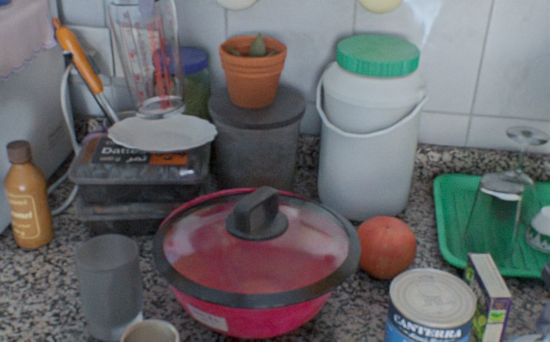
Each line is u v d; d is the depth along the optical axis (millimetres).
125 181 885
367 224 867
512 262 911
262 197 722
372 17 1011
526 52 1005
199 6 1039
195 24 1055
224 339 774
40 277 863
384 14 1006
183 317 805
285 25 1036
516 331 799
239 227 715
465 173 1096
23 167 867
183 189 902
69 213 994
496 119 1066
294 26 1035
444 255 896
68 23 1084
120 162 903
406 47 925
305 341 775
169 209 982
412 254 853
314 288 667
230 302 649
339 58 913
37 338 768
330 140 953
